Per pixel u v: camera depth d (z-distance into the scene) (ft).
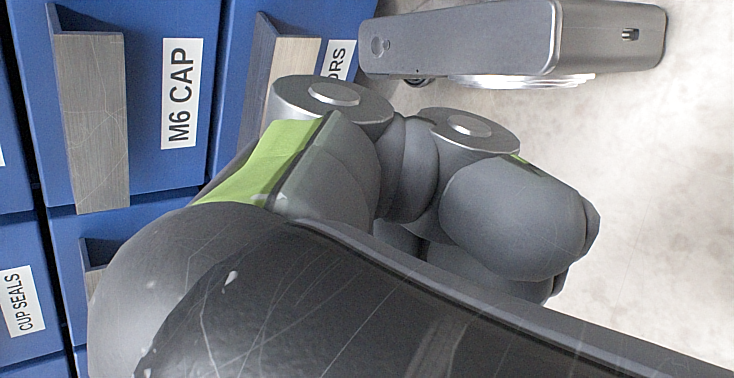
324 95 0.181
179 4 0.669
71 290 0.939
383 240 0.232
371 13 0.839
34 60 0.627
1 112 0.651
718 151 0.485
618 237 0.585
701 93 0.490
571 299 0.652
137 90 0.725
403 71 0.580
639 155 0.550
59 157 0.737
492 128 0.205
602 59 0.454
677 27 0.499
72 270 0.905
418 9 0.820
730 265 0.491
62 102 0.601
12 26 0.591
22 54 0.616
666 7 0.505
